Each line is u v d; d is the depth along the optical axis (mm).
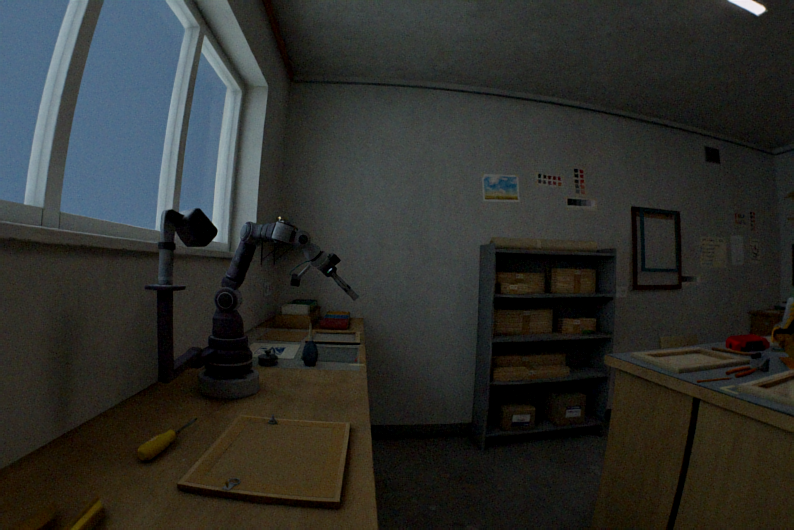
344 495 509
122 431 613
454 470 2109
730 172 2964
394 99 2718
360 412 867
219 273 1480
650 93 2494
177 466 530
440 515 1643
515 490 1842
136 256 859
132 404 754
